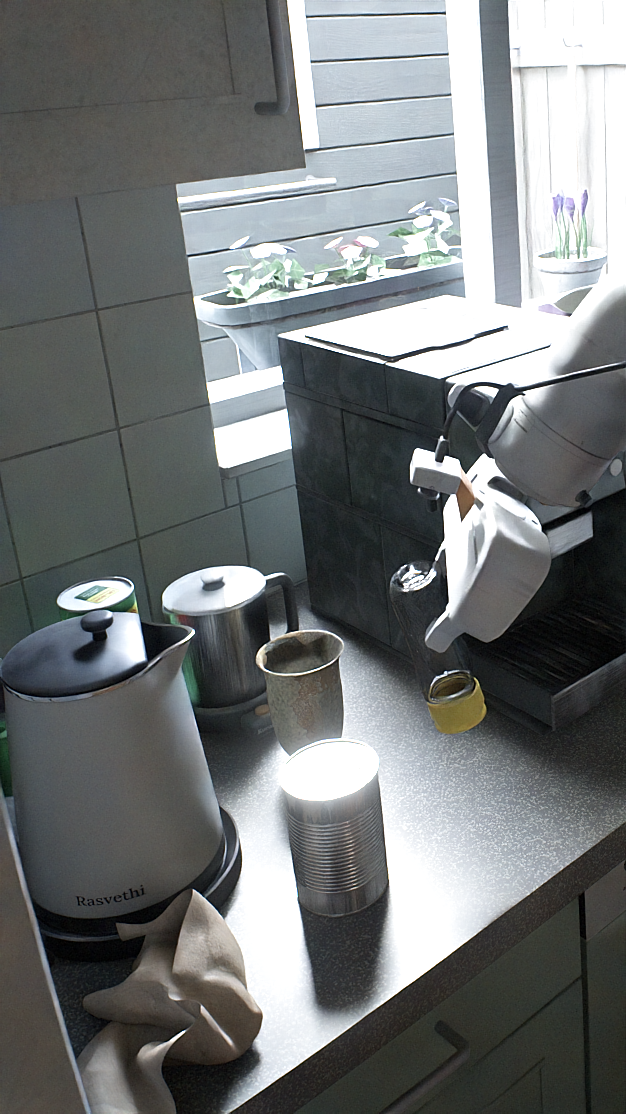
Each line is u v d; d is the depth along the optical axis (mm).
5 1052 370
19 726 817
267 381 1502
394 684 1193
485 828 969
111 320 1187
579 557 1239
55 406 1165
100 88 810
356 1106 863
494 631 790
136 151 838
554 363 808
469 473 944
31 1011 374
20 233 1104
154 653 914
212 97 869
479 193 1699
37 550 1184
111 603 1010
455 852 943
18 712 814
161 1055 698
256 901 901
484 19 1613
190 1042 713
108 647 842
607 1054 1108
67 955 844
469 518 878
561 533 1093
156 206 1195
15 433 1142
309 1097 766
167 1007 754
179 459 1277
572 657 1124
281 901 899
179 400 1262
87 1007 780
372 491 1181
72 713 805
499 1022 970
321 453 1234
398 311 1318
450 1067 870
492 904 885
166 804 853
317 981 820
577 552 1239
